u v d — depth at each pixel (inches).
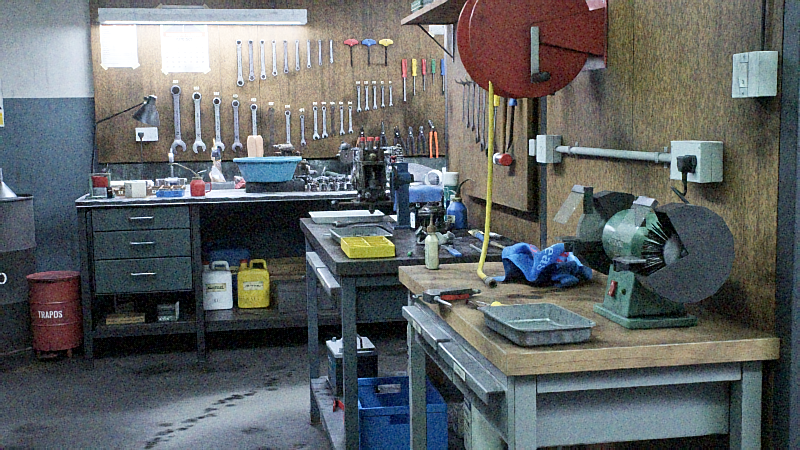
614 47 93.51
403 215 145.24
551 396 67.50
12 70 230.57
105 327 206.64
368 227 135.89
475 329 71.66
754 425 68.68
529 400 65.45
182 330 209.70
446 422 120.07
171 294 242.83
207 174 240.59
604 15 95.05
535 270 91.06
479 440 120.88
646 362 65.83
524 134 117.14
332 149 244.81
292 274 243.80
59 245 236.75
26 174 233.63
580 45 94.94
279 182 209.34
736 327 70.71
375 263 112.05
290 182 209.72
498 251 117.86
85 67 233.41
